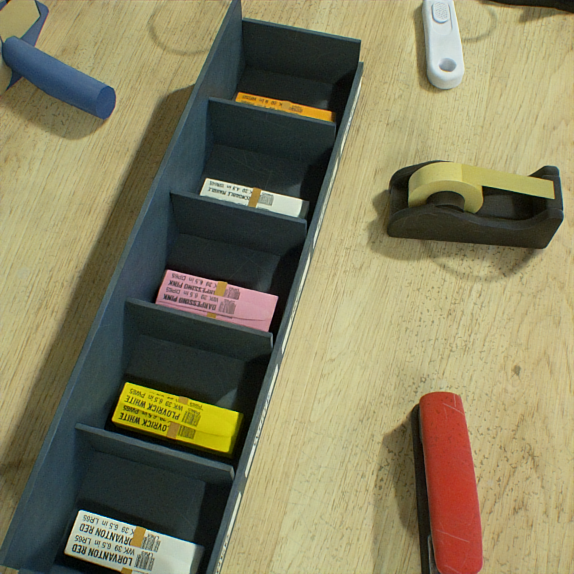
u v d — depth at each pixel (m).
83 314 0.638
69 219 0.683
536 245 0.662
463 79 0.764
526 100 0.752
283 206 0.666
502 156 0.718
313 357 0.621
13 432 0.590
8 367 0.615
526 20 0.805
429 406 0.557
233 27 0.678
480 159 0.717
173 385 0.601
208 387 0.600
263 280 0.646
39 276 0.655
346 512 0.563
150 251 0.597
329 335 0.631
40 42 0.787
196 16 0.804
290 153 0.694
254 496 0.568
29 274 0.656
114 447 0.540
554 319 0.638
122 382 0.602
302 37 0.701
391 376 0.614
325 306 0.643
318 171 0.699
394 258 0.665
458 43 0.763
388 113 0.742
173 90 0.755
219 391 0.599
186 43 0.785
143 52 0.779
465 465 0.525
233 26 0.678
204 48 0.782
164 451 0.511
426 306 0.644
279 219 0.601
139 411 0.574
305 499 0.567
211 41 0.787
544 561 0.546
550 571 0.543
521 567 0.544
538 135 0.731
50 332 0.630
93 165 0.711
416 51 0.781
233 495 0.523
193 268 0.651
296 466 0.579
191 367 0.608
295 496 0.568
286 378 0.613
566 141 0.728
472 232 0.652
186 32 0.793
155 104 0.746
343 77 0.734
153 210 0.580
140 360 0.611
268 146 0.693
